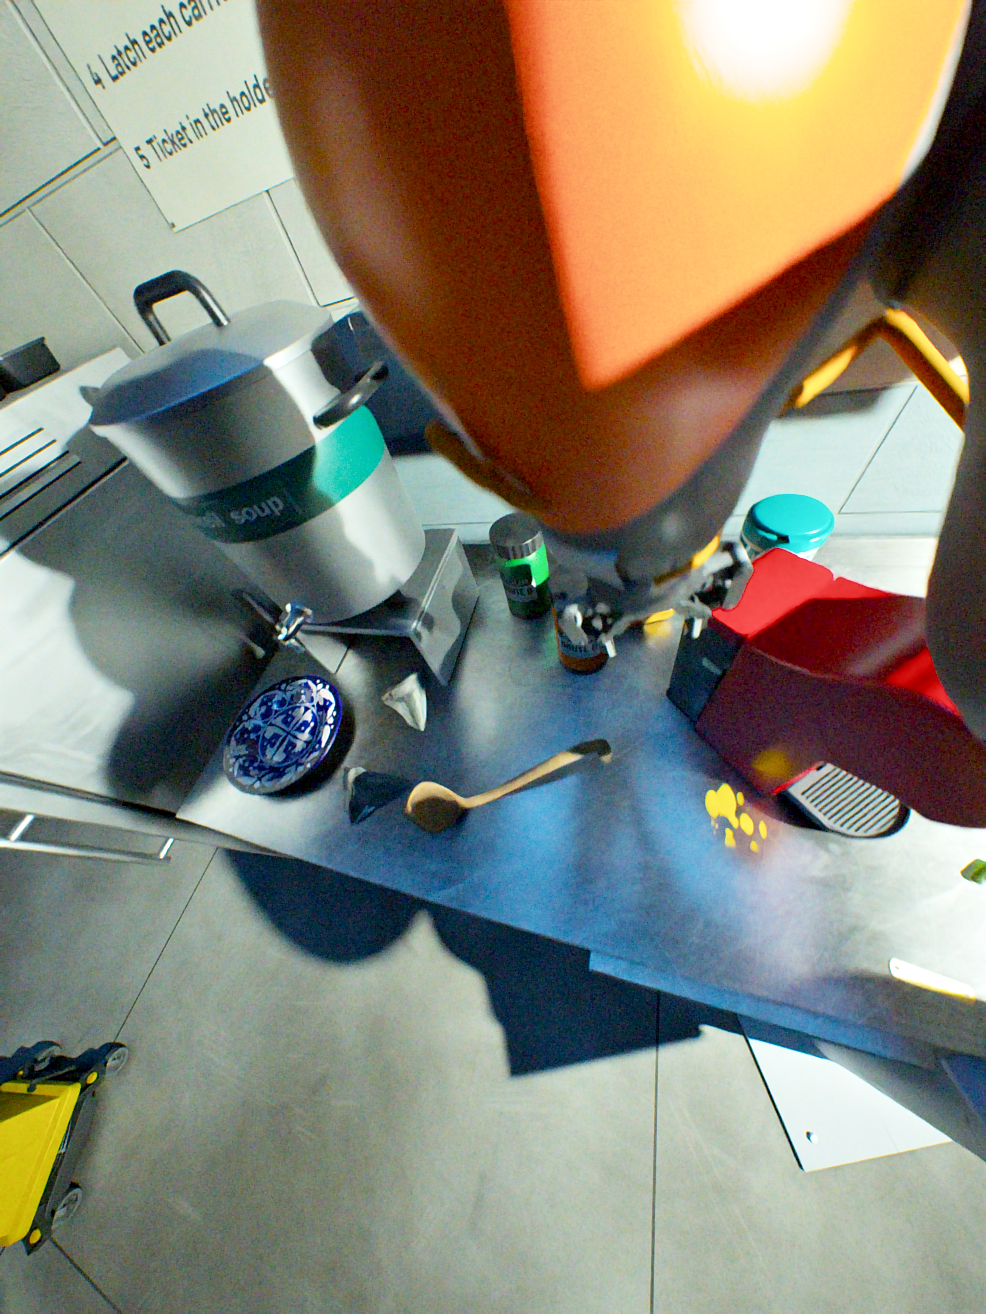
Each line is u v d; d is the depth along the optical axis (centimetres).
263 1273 89.3
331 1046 112.8
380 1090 104.7
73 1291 93.9
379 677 75.9
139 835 171.3
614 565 17.1
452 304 7.3
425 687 71.4
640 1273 78.2
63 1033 130.4
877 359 43.8
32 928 156.5
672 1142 87.9
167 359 31.7
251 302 54.0
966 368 10.7
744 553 24.4
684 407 8.8
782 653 35.1
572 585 52.0
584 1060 99.4
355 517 45.0
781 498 52.2
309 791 64.9
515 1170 90.7
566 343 7.1
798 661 33.7
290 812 63.5
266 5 5.6
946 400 12.8
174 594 72.3
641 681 62.8
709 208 5.6
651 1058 96.8
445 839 55.5
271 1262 90.1
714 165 5.2
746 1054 93.4
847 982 38.0
